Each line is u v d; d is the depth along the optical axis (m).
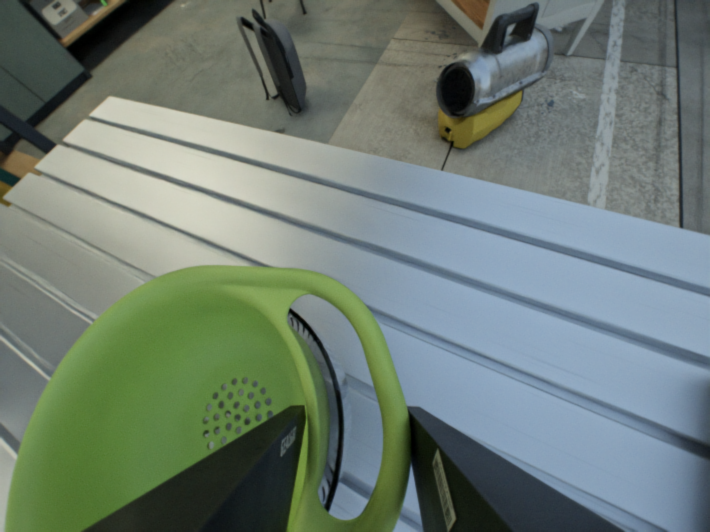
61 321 0.272
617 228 0.230
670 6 1.461
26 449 0.127
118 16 2.507
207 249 0.283
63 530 0.123
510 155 1.191
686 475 0.160
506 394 0.192
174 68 1.931
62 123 1.850
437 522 0.070
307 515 0.095
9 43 1.643
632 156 1.103
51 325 0.271
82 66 2.000
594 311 0.206
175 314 0.169
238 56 1.869
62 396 0.139
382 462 0.097
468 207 0.259
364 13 1.868
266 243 0.275
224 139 0.352
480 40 1.236
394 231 0.259
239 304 0.167
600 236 0.229
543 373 0.194
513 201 0.255
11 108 1.742
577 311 0.207
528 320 0.210
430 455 0.077
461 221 0.262
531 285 0.220
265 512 0.064
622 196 1.036
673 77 1.246
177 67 1.931
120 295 0.274
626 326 0.198
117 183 0.348
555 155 1.158
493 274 0.229
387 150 1.306
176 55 2.009
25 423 0.233
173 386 0.188
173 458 0.173
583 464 0.170
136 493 0.155
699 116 1.136
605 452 0.171
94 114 0.427
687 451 0.165
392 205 0.272
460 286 0.229
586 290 0.213
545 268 0.224
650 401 0.178
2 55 1.634
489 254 0.236
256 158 0.329
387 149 1.309
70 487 0.134
